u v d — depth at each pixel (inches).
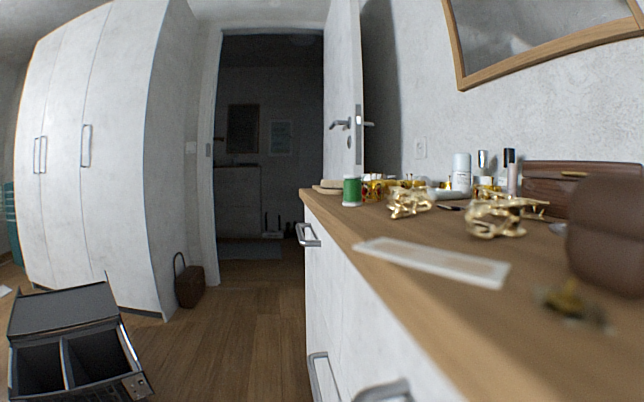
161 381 27.42
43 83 30.75
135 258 41.74
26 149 32.00
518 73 14.89
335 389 12.08
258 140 128.95
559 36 8.94
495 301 2.72
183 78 55.35
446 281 3.60
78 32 31.18
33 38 29.93
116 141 38.48
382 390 4.21
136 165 39.94
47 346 13.59
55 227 36.85
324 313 16.00
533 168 9.98
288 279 75.76
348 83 36.66
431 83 29.23
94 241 39.57
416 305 3.45
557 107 11.68
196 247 65.61
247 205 122.31
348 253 7.57
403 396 4.21
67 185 36.82
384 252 5.14
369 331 7.20
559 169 8.19
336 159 48.60
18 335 9.88
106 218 39.74
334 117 49.98
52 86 31.97
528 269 3.56
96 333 21.02
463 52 21.09
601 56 6.04
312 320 23.42
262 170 131.82
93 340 20.37
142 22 35.50
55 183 35.90
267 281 73.60
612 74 5.67
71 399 9.57
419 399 3.79
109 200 39.52
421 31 29.05
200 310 52.90
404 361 4.74
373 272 5.40
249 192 121.75
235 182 120.11
